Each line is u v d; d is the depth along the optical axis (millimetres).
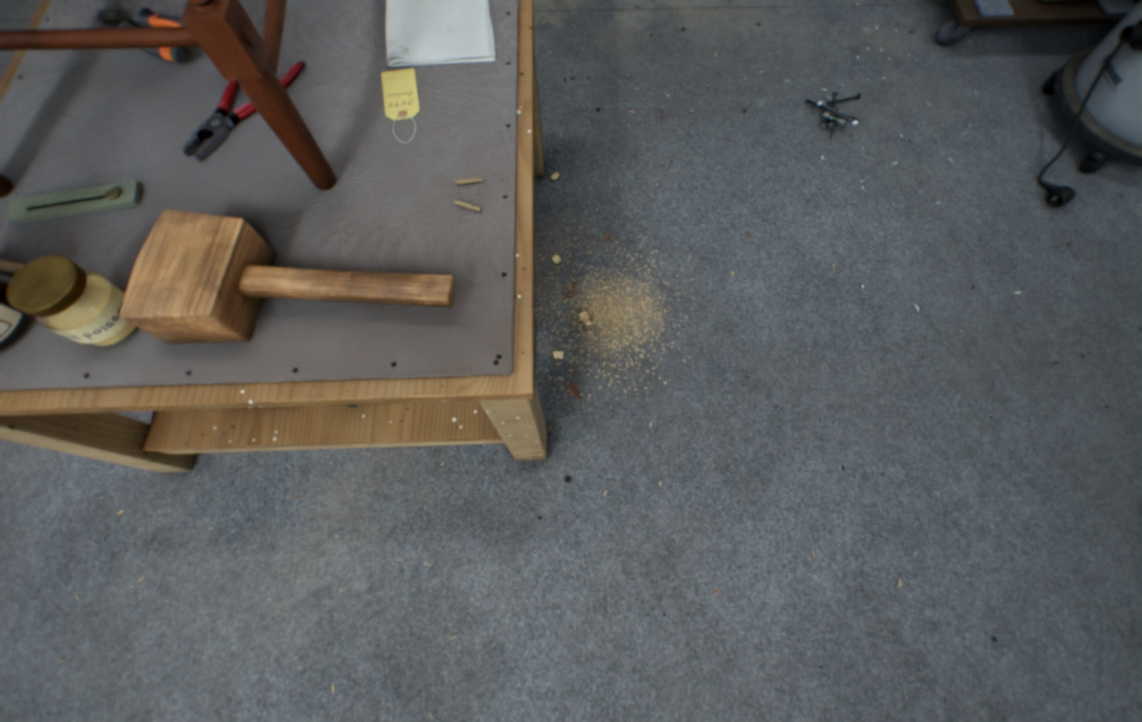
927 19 1449
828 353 1081
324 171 636
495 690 858
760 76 1366
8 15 1430
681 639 887
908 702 856
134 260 623
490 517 958
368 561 929
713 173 1249
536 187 1230
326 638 884
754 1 1471
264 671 866
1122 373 1069
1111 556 940
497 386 575
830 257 1166
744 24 1437
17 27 1413
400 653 877
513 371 581
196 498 967
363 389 572
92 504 961
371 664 871
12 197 655
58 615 894
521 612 901
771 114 1318
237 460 993
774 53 1397
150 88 723
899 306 1122
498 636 887
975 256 1169
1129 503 975
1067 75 1245
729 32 1425
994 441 1016
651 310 1115
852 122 1266
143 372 572
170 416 890
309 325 594
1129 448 1013
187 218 562
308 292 560
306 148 596
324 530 948
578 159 1262
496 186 666
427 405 900
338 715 844
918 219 1205
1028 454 1007
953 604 910
